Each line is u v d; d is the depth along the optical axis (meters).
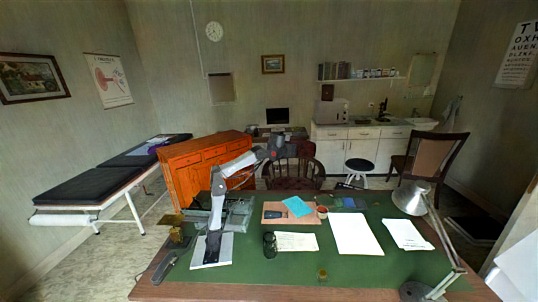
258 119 3.279
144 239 2.060
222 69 2.996
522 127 1.880
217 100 3.101
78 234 2.031
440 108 2.848
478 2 2.271
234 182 2.461
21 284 1.579
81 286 1.619
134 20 2.802
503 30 2.023
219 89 3.031
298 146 2.138
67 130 1.958
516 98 1.923
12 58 1.561
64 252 1.891
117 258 1.857
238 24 2.743
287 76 2.979
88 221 1.545
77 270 1.758
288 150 1.007
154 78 3.113
